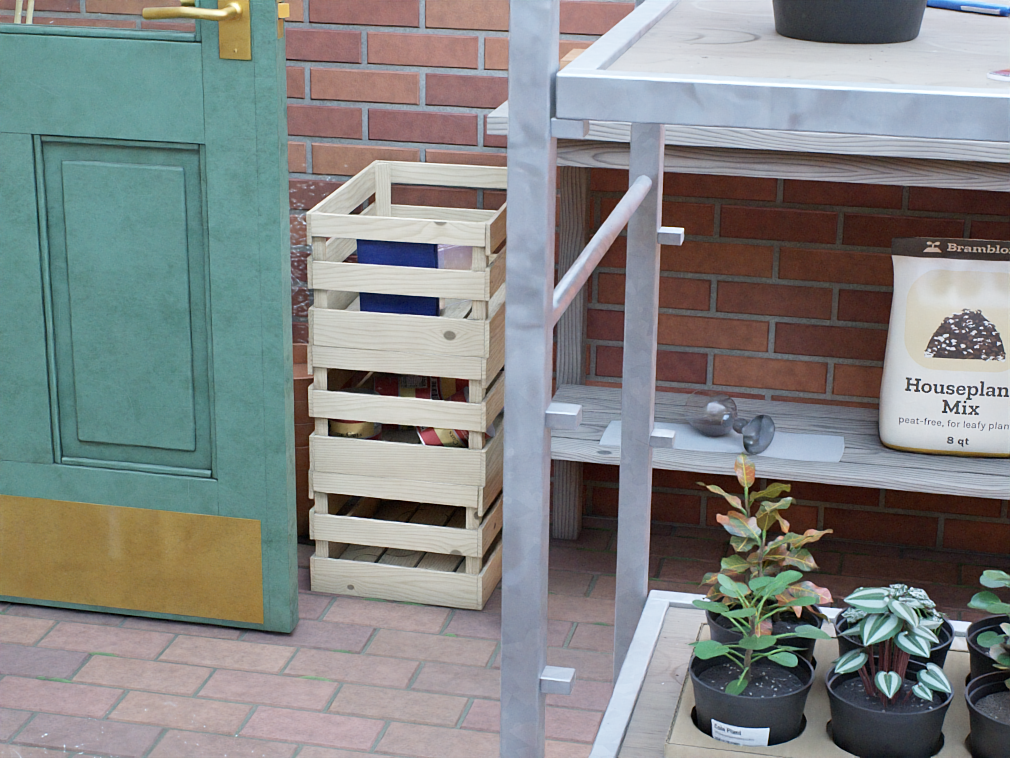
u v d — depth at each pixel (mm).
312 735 2867
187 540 3157
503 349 3264
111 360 3100
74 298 3081
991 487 3013
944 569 3461
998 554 3522
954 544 3531
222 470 3106
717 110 1243
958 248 3077
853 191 3376
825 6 1421
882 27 1424
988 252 3073
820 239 3415
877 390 3474
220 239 2986
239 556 3145
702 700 1580
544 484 1353
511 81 1264
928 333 3082
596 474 3642
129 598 3215
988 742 1533
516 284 1306
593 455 3133
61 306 3098
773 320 3481
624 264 3506
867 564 3478
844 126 1228
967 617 3275
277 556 3131
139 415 3119
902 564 3480
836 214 3395
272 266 2980
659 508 3636
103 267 3054
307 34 3506
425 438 3221
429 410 3190
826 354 3475
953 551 3570
